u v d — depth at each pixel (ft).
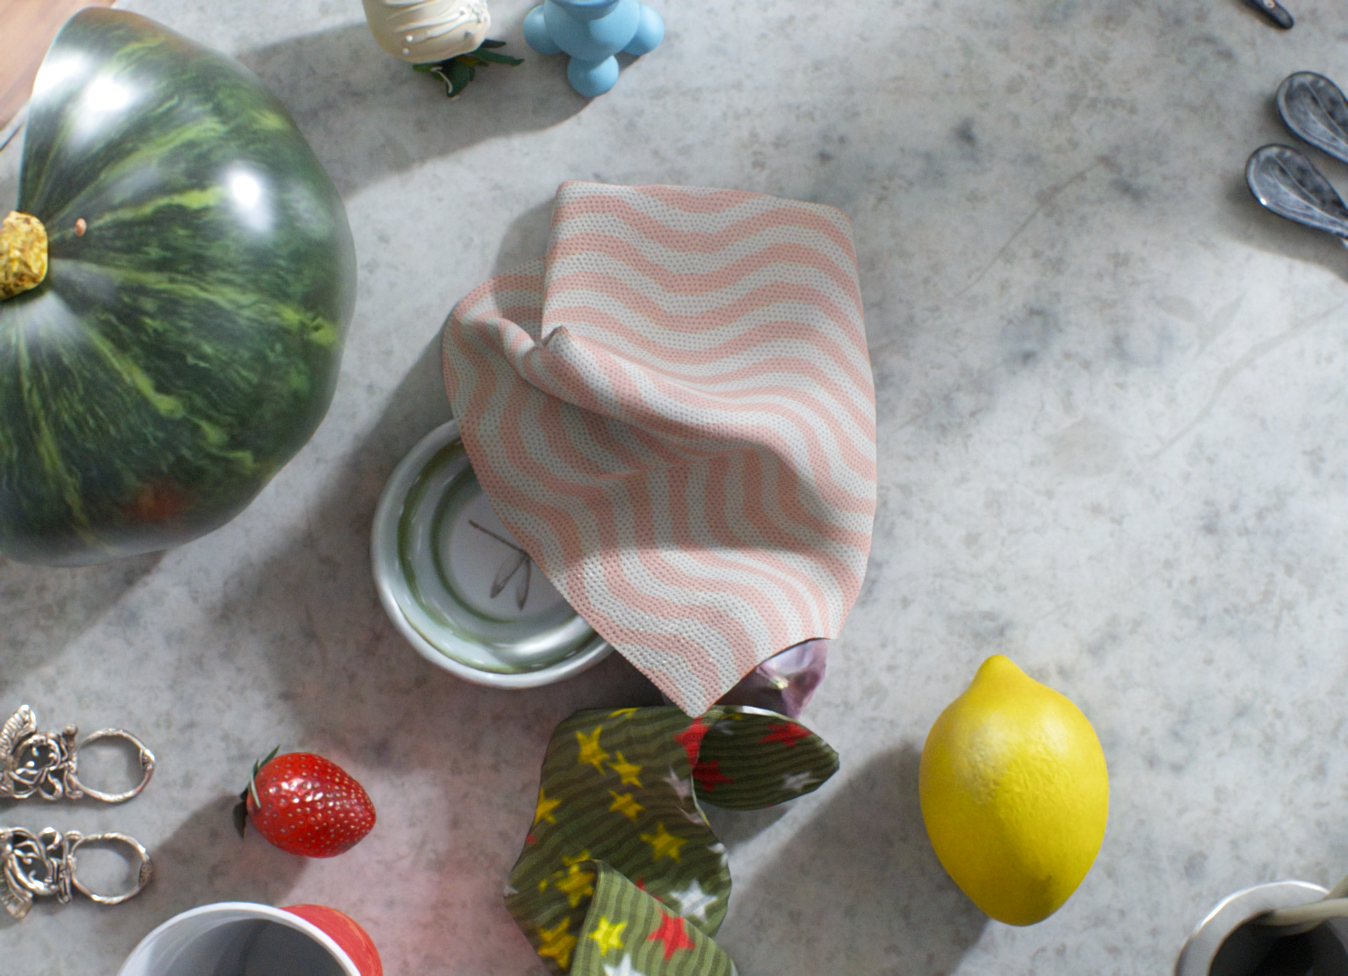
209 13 1.987
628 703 1.927
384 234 1.966
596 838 1.901
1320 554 1.938
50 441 1.589
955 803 1.752
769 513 1.876
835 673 1.929
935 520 1.941
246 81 1.676
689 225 1.911
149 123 1.578
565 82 1.979
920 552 1.939
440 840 1.916
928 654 1.930
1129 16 1.985
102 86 1.585
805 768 1.843
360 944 1.784
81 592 1.937
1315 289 1.960
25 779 1.922
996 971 1.904
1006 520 1.941
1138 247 1.964
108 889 1.912
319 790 1.811
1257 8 1.973
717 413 1.760
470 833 1.917
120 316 1.572
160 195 1.569
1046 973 1.904
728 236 1.908
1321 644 1.930
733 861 1.914
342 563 1.939
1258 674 1.928
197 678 1.930
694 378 1.853
